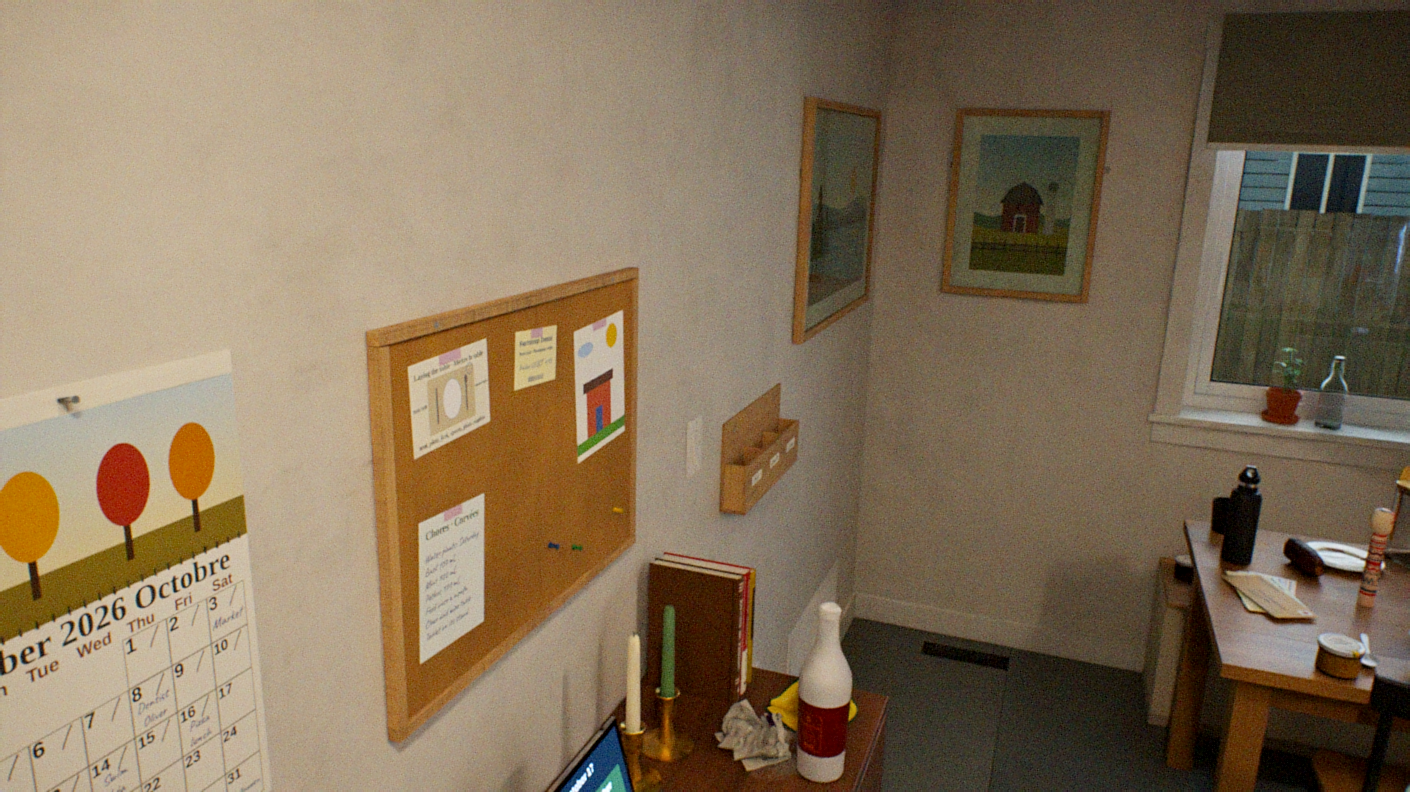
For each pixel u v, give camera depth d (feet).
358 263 3.208
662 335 5.685
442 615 3.810
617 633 5.556
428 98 3.450
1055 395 11.123
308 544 3.136
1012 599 11.814
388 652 3.545
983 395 11.412
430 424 3.598
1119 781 9.425
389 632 3.522
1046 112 10.445
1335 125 9.484
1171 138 10.152
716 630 5.606
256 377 2.856
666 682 5.139
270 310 2.877
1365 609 7.640
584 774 4.127
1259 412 10.826
